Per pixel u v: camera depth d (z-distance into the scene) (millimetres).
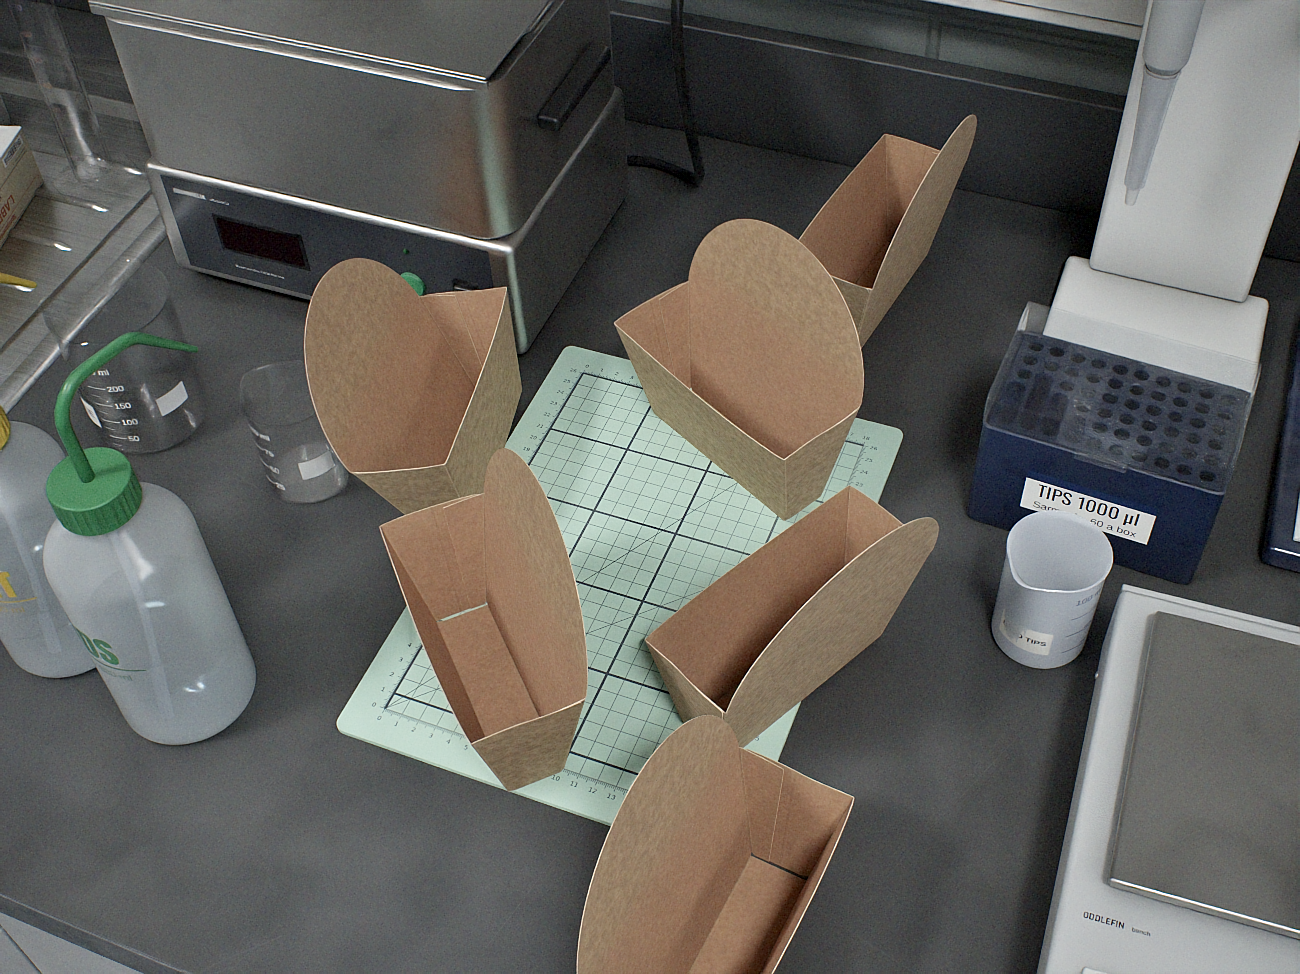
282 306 993
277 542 861
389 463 837
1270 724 682
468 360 918
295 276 963
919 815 734
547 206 906
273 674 801
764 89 1048
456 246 886
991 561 834
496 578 794
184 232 973
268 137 878
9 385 948
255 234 946
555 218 923
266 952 698
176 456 908
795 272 808
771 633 784
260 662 807
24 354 969
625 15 1047
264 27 827
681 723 769
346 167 872
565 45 868
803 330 822
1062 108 971
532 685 773
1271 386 915
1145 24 832
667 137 1100
